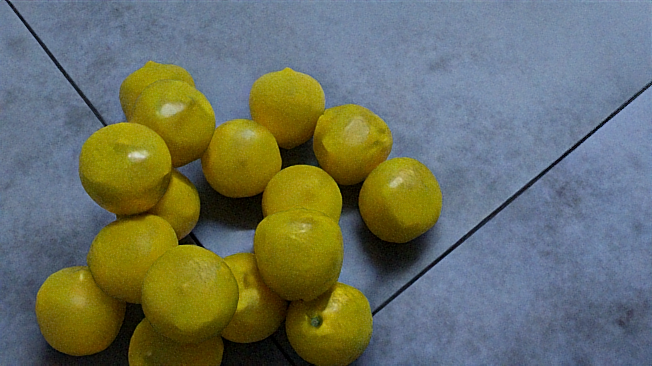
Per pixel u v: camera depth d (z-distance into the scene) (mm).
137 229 595
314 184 651
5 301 679
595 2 825
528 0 826
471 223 713
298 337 607
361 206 672
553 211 719
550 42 802
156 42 800
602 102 771
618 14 818
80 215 715
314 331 599
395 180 649
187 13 816
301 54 794
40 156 741
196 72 784
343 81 780
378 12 818
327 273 584
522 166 739
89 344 618
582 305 680
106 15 815
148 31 806
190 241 704
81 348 618
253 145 669
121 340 664
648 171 737
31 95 771
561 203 722
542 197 725
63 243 703
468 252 701
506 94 774
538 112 765
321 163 696
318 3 823
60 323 606
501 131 756
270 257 579
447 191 727
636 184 731
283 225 579
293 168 661
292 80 698
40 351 660
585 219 716
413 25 811
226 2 823
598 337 667
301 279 576
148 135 601
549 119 762
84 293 612
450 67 788
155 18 813
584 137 756
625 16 817
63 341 612
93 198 594
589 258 699
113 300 622
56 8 818
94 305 610
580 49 798
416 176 656
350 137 673
